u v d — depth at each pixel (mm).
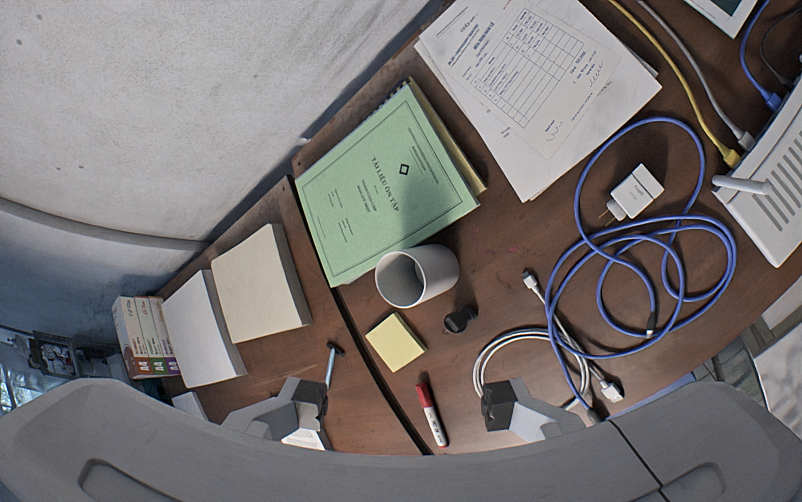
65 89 399
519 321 309
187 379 515
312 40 581
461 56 510
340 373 384
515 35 470
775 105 222
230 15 483
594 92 375
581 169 360
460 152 451
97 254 600
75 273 674
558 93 402
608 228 309
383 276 372
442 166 446
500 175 418
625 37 390
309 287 503
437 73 528
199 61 500
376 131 536
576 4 433
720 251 213
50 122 407
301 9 536
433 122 495
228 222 814
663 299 226
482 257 379
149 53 449
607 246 299
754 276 168
